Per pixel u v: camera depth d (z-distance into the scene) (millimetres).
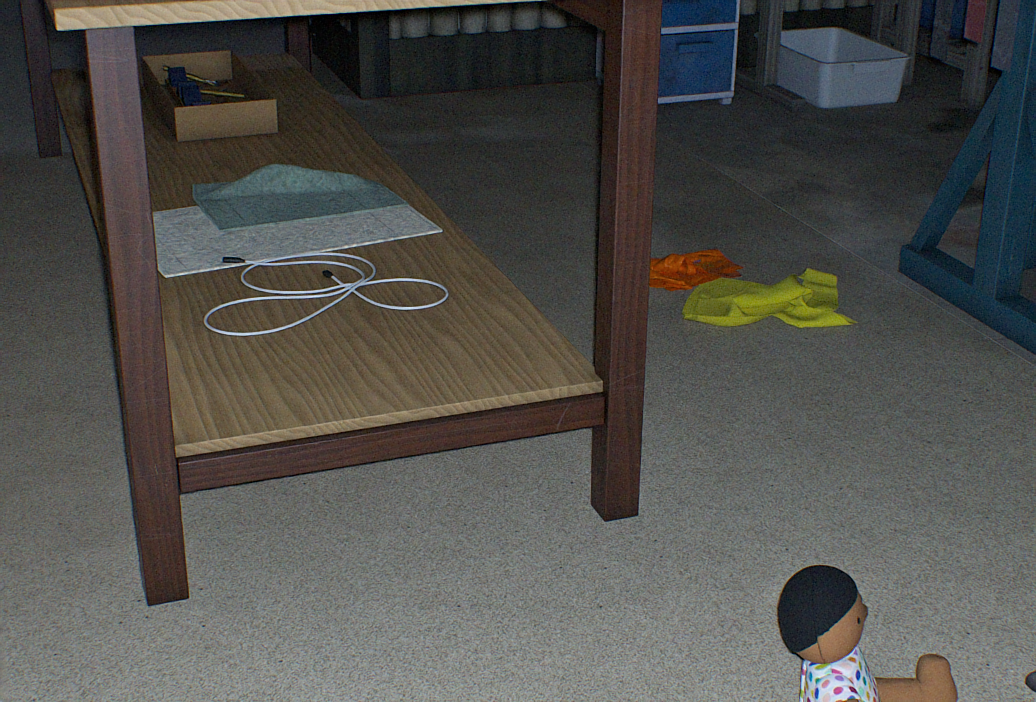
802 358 2736
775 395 2593
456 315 2337
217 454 1950
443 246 2622
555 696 1818
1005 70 2607
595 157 3880
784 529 2182
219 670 1860
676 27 4221
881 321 2899
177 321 2305
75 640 1915
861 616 1671
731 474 2333
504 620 1964
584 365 2171
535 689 1831
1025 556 2121
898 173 3774
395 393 2080
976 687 1842
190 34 5173
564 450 2400
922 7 4660
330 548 2123
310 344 2230
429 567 2080
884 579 2063
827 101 4324
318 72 4691
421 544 2135
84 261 3156
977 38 2670
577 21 4542
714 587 2041
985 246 2852
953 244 3298
